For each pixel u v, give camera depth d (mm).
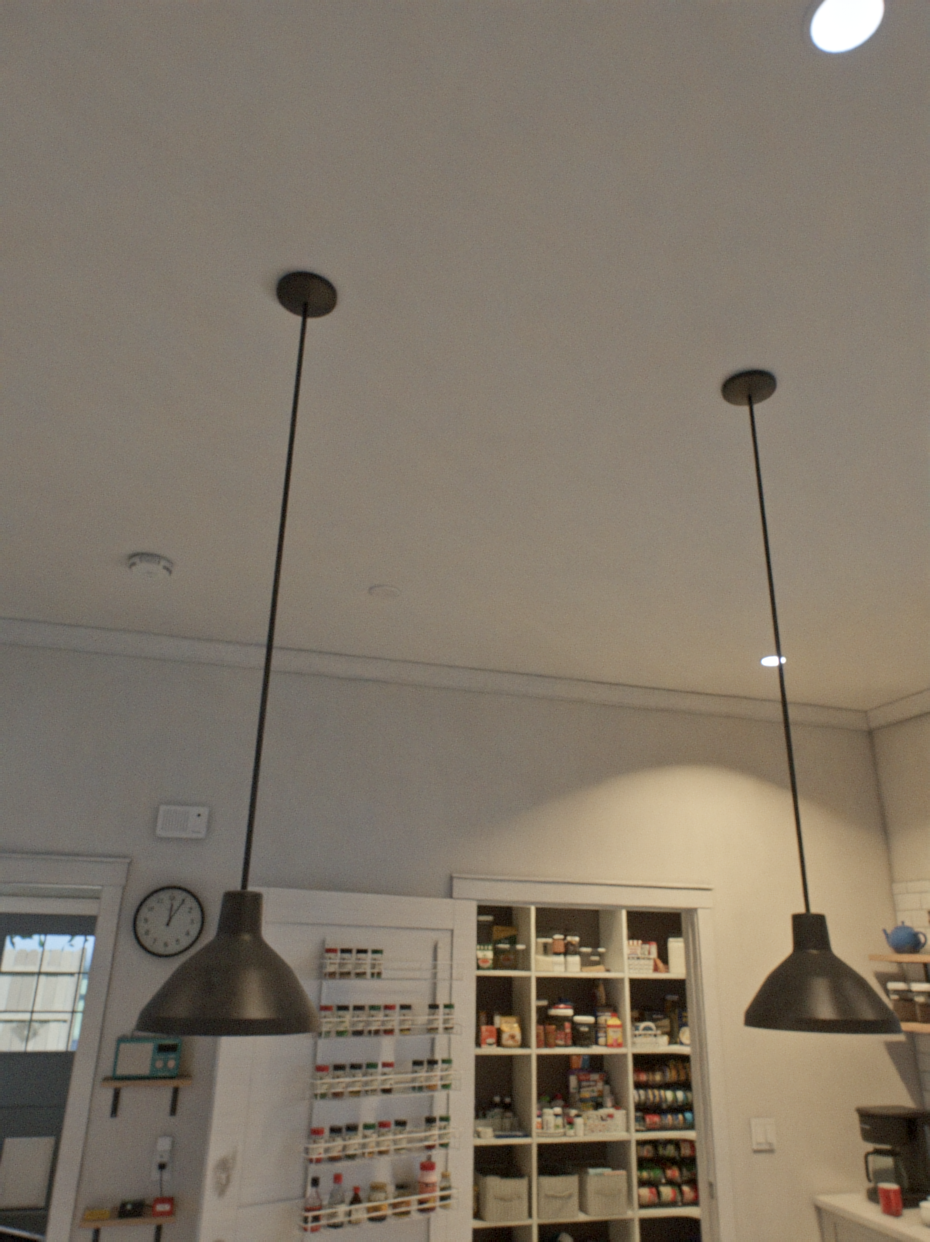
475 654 3835
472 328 1845
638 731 4223
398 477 2427
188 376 2019
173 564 3004
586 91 1336
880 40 1253
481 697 4054
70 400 2116
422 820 3784
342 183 1504
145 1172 3087
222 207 1558
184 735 3626
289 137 1421
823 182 1483
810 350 1890
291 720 3771
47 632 3567
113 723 3564
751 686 4199
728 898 4061
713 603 3235
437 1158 3274
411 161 1460
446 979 3455
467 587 3141
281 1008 1216
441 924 3552
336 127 1403
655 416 2130
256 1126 2930
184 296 1772
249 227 1600
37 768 3429
